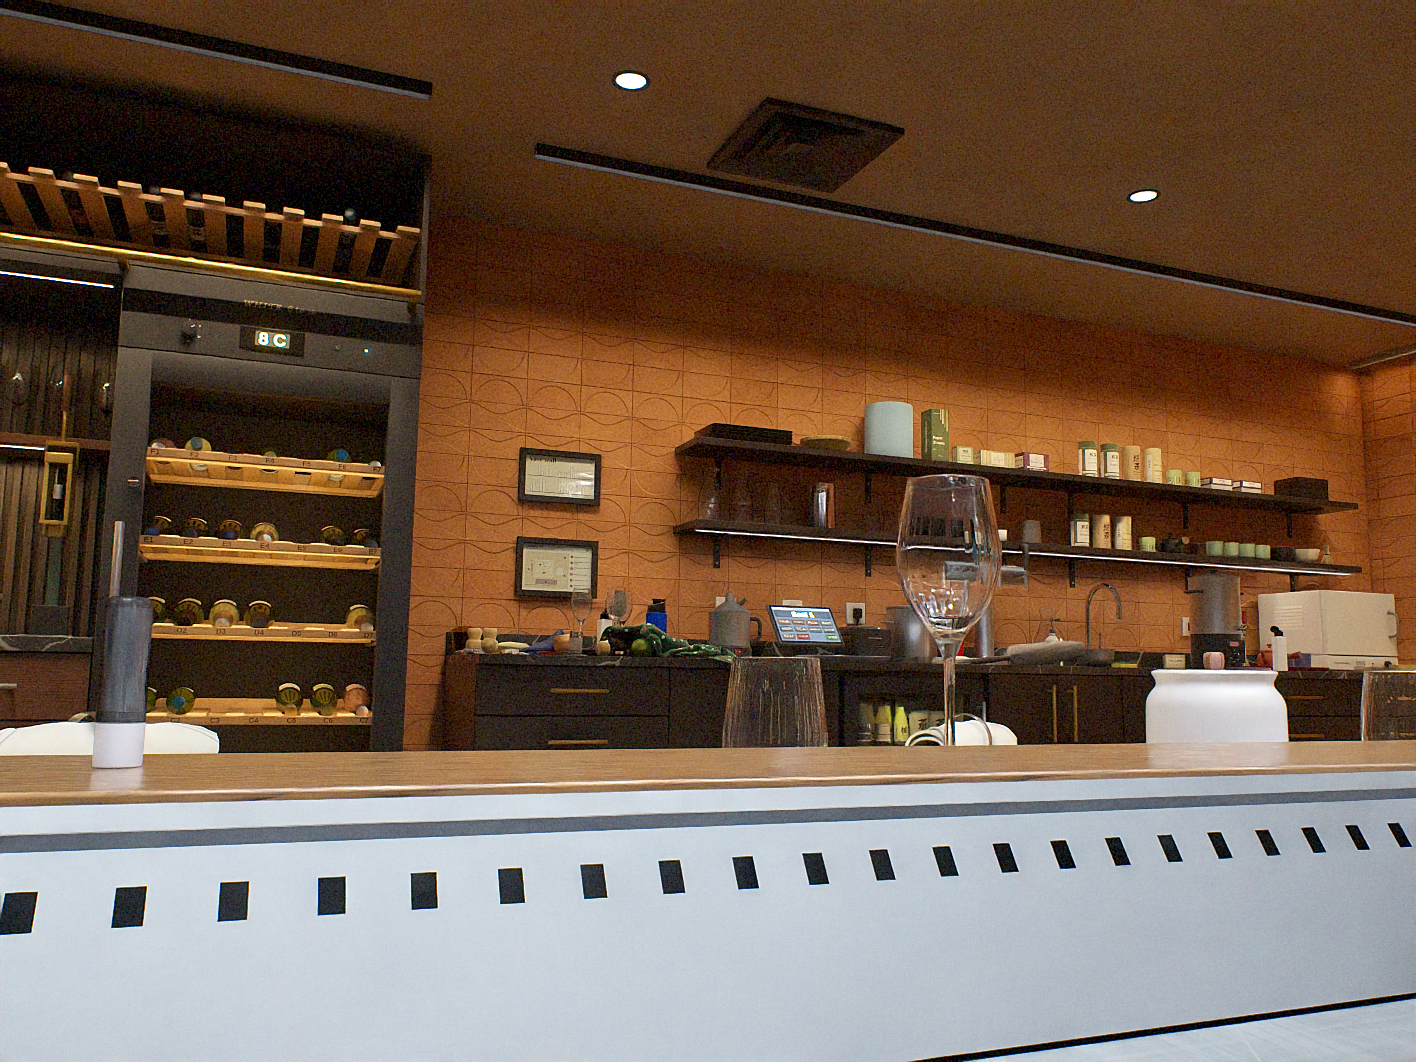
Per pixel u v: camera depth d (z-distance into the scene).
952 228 4.009
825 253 4.309
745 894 0.431
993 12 2.733
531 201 3.875
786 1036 0.403
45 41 2.922
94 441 3.265
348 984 0.364
